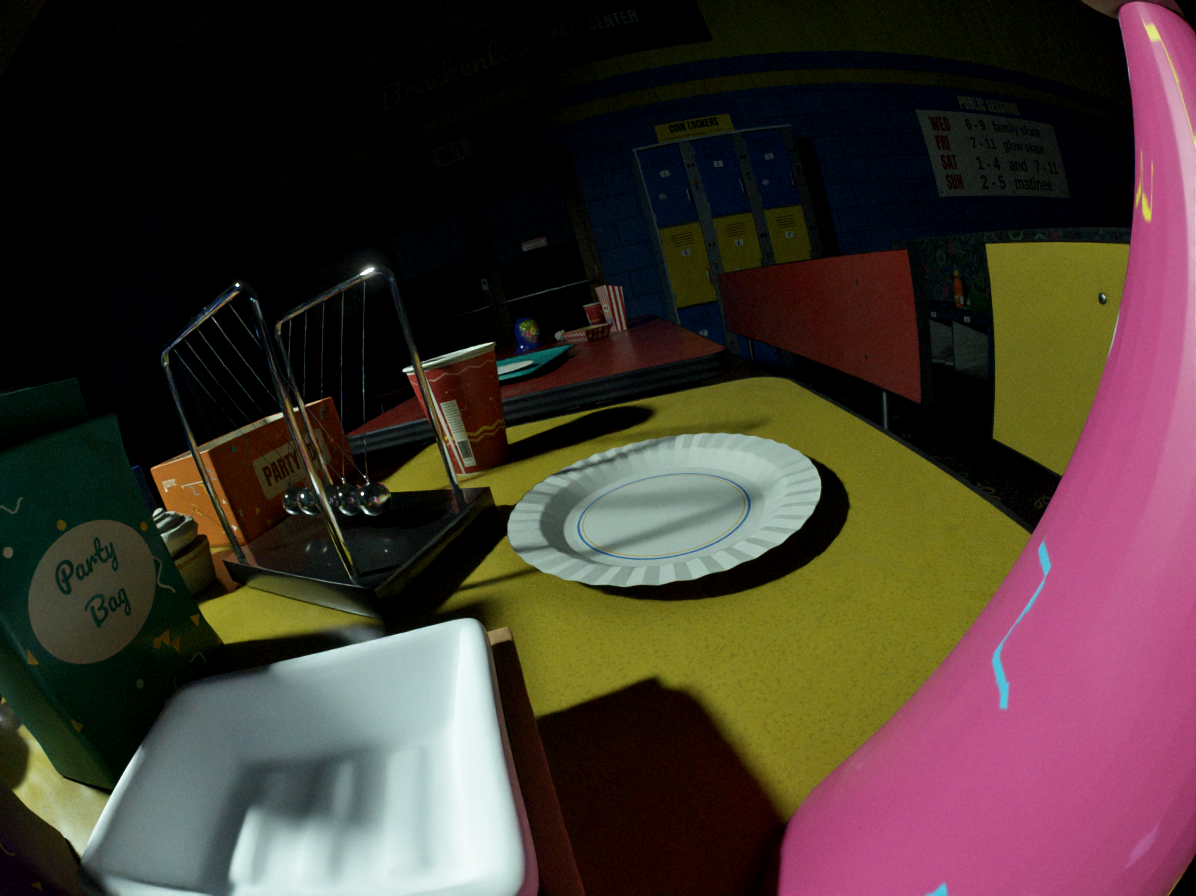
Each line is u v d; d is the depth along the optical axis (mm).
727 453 282
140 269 1859
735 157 2460
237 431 530
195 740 101
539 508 279
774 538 174
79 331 2110
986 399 1634
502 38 2788
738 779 94
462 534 277
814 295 974
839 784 60
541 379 876
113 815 60
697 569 173
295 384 353
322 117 3243
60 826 82
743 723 111
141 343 2005
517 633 186
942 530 148
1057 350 273
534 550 227
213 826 82
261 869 71
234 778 101
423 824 84
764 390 421
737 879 67
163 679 166
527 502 287
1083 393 241
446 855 76
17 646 93
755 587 168
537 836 67
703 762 103
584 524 265
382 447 842
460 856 75
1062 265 232
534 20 2689
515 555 253
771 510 208
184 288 3066
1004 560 113
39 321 2204
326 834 81
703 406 427
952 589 117
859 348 809
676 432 377
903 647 108
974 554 125
